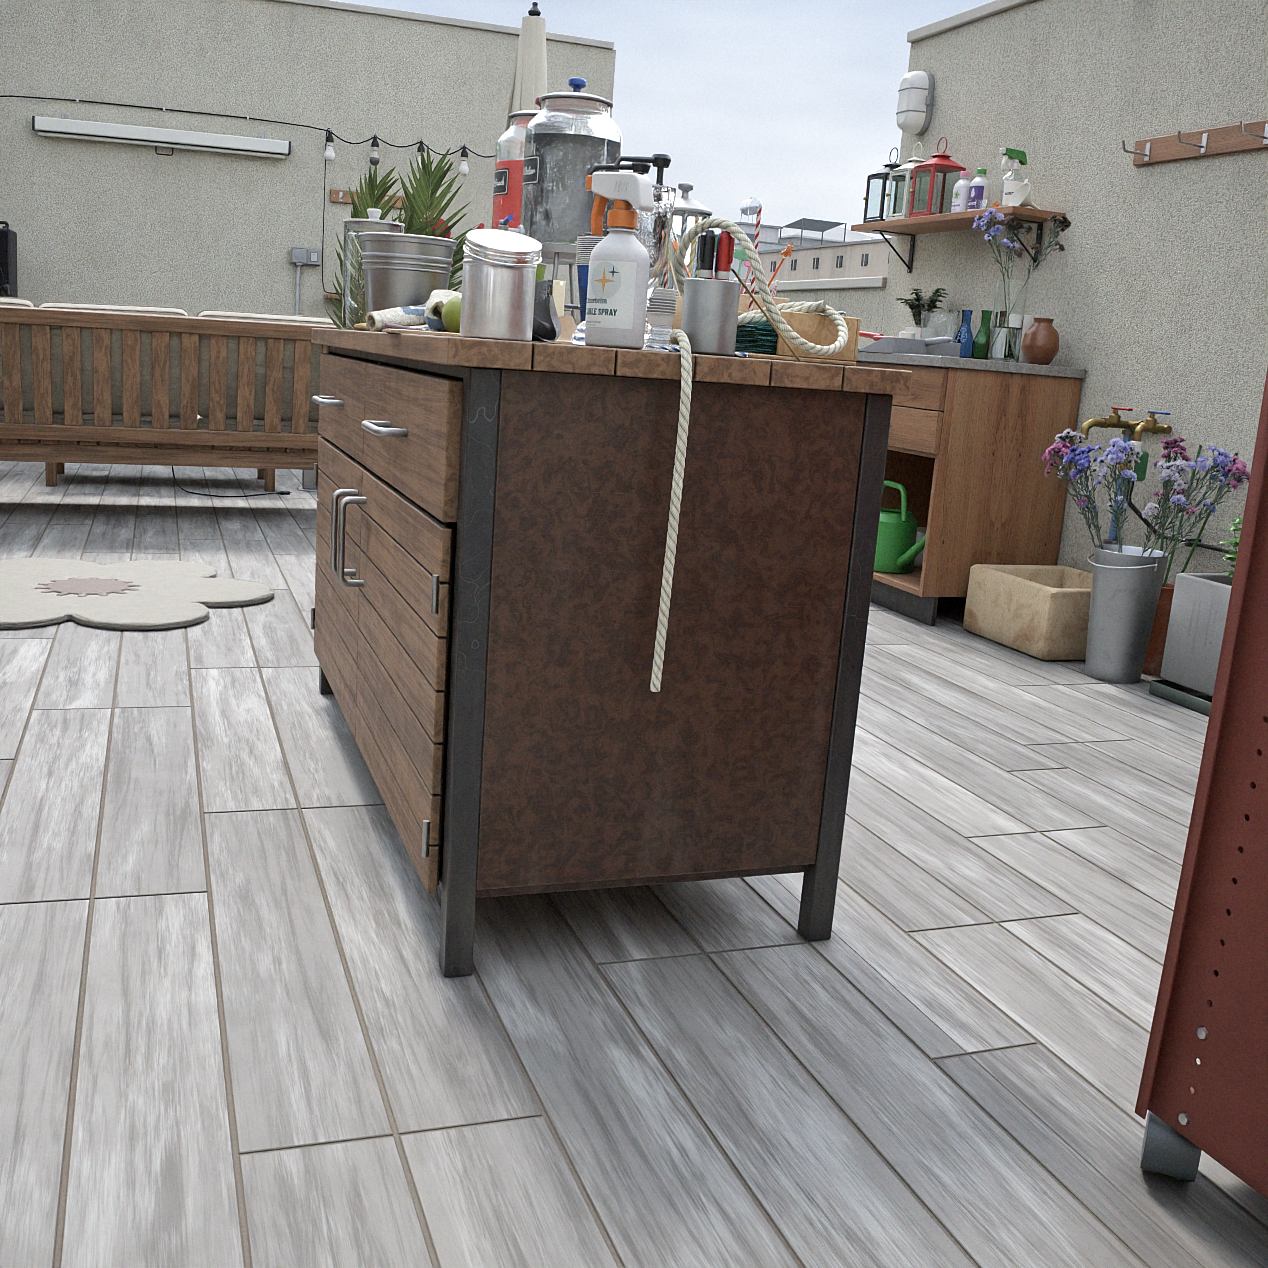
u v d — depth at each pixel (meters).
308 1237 1.073
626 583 1.504
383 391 1.819
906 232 4.671
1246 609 1.108
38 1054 1.306
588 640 1.504
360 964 1.557
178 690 2.646
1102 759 2.635
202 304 7.352
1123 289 3.702
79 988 1.444
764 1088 1.353
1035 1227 1.151
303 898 1.725
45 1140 1.168
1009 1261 1.103
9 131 6.810
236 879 1.768
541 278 1.972
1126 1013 1.566
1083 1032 1.513
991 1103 1.351
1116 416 3.625
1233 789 1.124
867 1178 1.210
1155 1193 1.210
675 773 1.584
